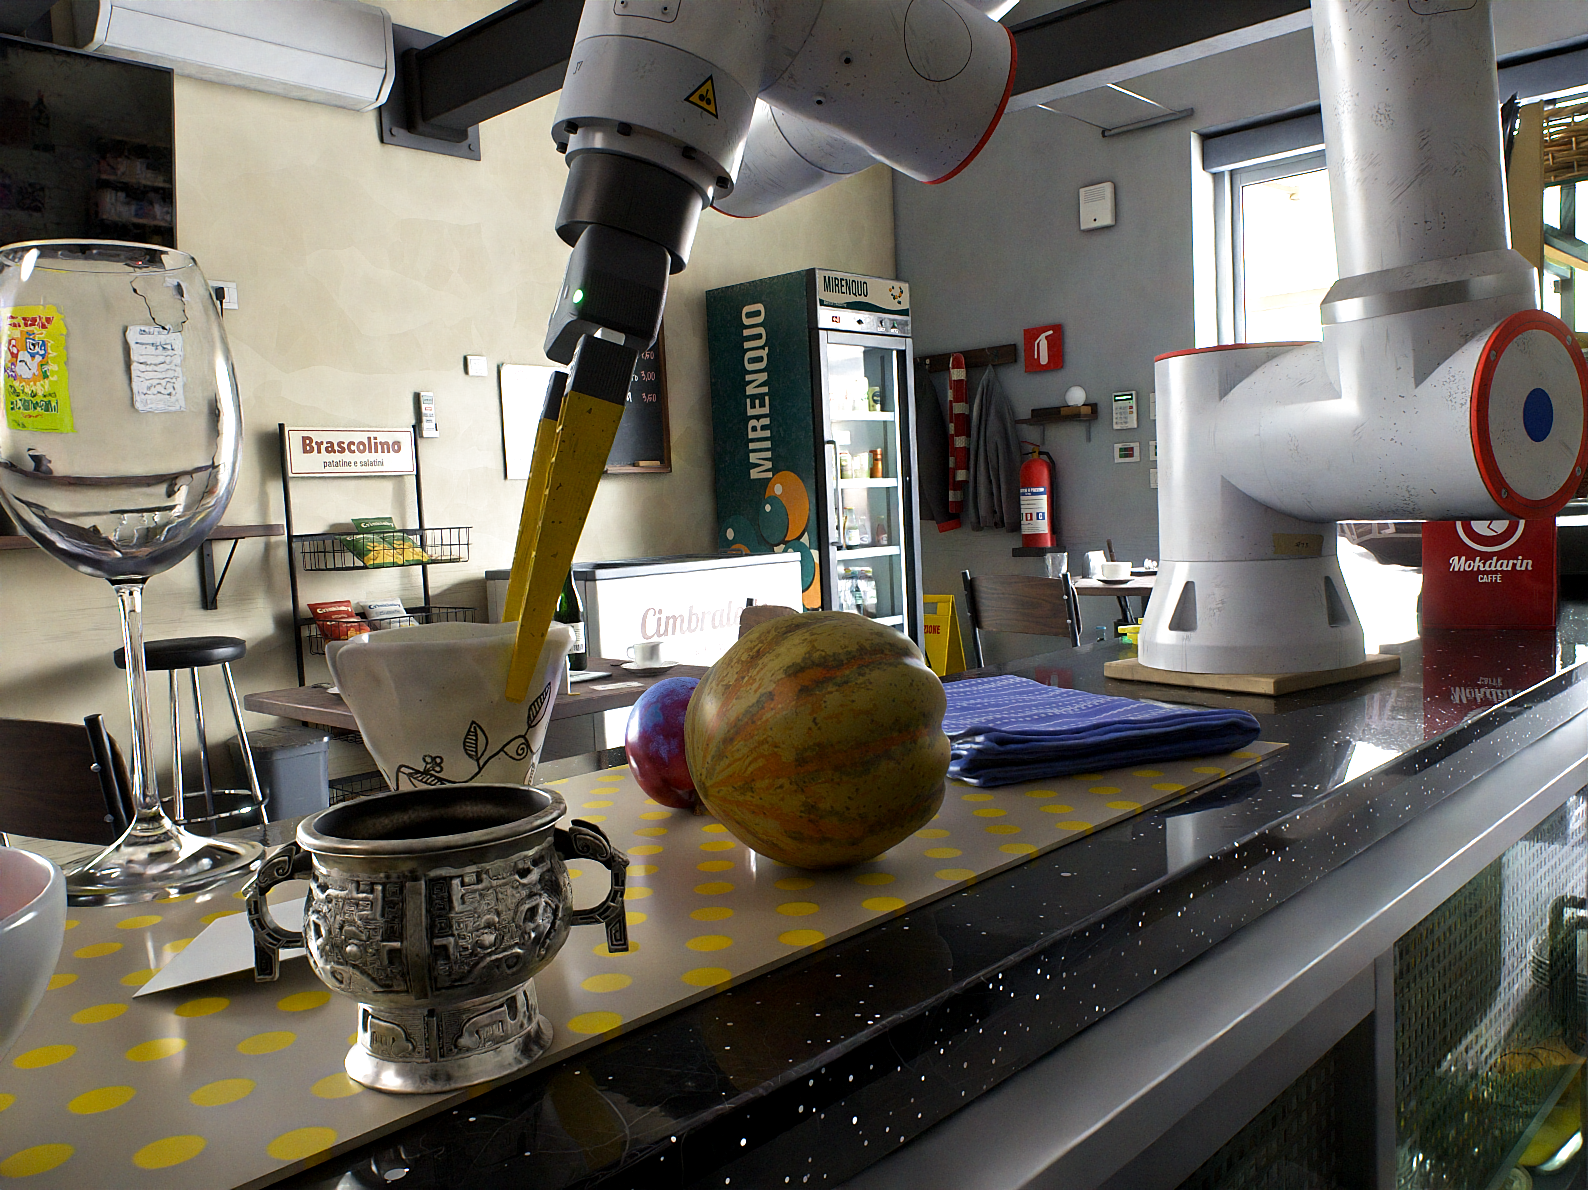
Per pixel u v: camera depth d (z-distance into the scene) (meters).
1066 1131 0.343
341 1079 0.307
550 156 4.916
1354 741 0.657
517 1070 0.306
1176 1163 0.388
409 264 4.489
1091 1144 0.343
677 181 0.523
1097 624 5.870
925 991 0.352
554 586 0.493
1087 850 0.482
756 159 0.652
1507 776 0.716
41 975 0.270
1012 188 5.965
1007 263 6.020
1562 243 1.766
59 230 3.599
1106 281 5.685
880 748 0.425
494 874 0.295
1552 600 1.064
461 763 0.501
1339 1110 0.523
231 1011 0.354
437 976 0.288
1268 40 5.114
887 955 0.381
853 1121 0.322
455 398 4.632
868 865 0.465
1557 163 1.463
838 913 0.413
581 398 0.482
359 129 4.343
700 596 4.576
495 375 4.754
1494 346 0.691
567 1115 0.289
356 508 4.360
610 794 0.603
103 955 0.406
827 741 0.421
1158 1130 0.370
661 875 0.465
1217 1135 0.408
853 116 0.577
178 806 3.554
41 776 1.772
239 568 4.073
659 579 4.435
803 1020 0.336
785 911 0.417
